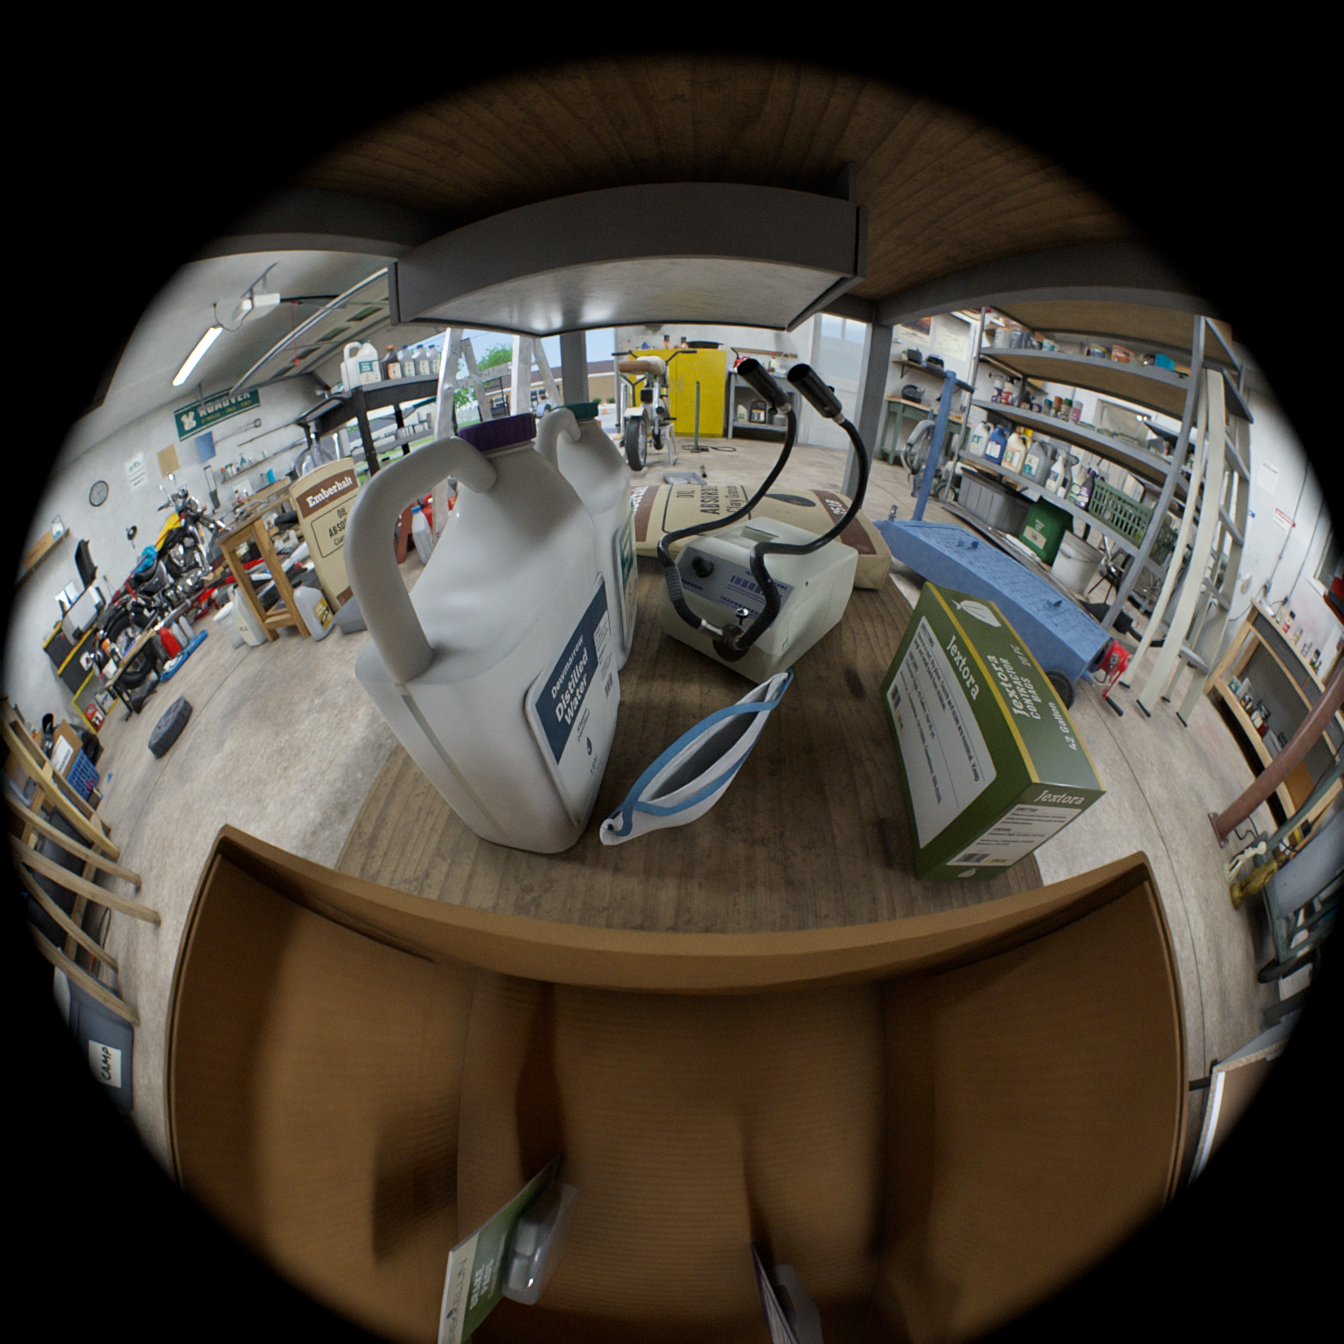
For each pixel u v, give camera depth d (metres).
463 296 0.173
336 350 2.004
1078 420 0.885
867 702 0.412
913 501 2.182
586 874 0.281
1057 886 0.058
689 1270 0.069
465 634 0.169
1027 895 0.058
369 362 0.776
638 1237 0.091
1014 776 0.176
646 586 0.575
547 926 0.059
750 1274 0.064
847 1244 0.073
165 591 0.987
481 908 0.255
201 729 0.650
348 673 0.803
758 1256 0.071
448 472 0.140
